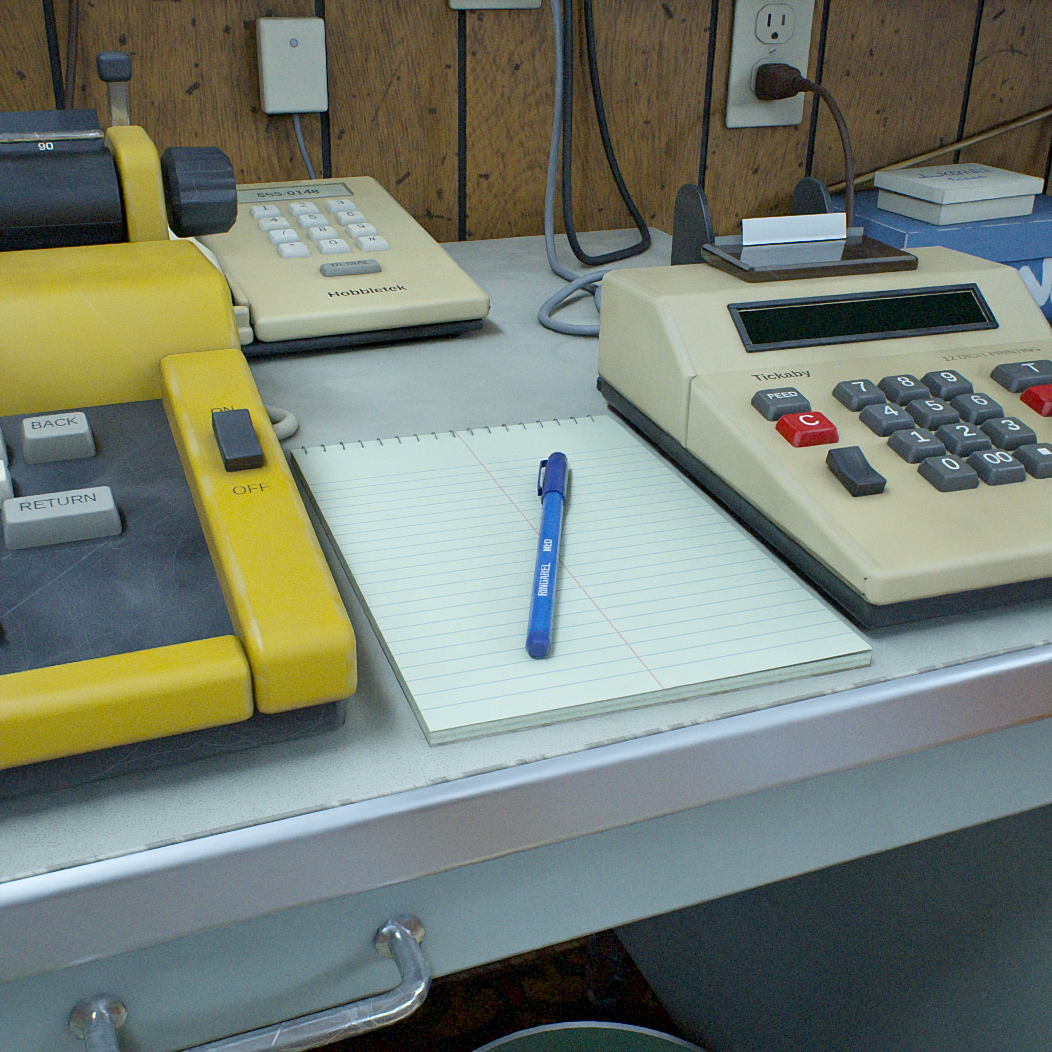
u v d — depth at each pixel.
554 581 0.465
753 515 0.517
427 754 0.392
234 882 0.364
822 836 0.469
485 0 0.930
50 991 0.370
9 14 0.826
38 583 0.390
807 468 0.492
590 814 0.404
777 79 1.012
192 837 0.357
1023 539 0.460
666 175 1.045
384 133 0.946
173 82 0.879
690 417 0.552
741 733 0.415
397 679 0.427
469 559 0.493
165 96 0.880
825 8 1.040
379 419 0.636
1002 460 0.494
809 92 1.063
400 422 0.633
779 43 1.028
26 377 0.448
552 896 0.430
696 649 0.437
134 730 0.355
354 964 0.409
